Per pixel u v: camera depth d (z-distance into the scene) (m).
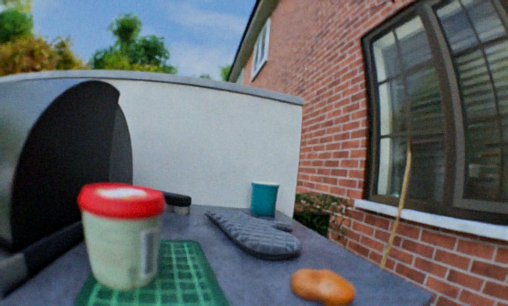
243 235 0.366
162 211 0.216
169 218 0.485
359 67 1.284
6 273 0.066
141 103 0.672
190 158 0.713
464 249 0.422
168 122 0.697
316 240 0.428
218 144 0.739
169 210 0.543
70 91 0.203
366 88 1.218
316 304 0.187
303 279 0.211
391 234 0.804
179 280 0.215
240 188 0.754
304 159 2.063
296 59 2.472
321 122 1.804
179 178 0.701
